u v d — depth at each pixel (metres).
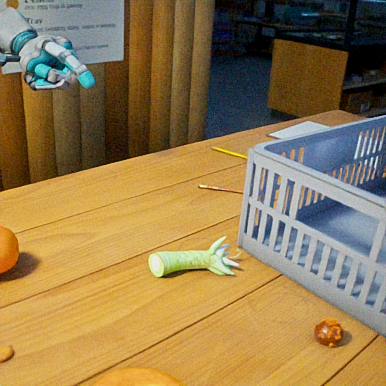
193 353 0.498
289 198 0.734
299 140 0.679
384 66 4.572
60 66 0.901
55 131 2.195
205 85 2.720
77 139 2.295
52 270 0.626
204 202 0.836
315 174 0.551
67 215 0.769
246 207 0.666
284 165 0.587
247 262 0.667
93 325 0.531
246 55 7.554
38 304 0.559
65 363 0.474
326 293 0.583
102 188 0.870
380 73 4.221
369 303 0.578
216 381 0.462
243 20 6.887
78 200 0.821
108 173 0.934
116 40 2.205
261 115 4.230
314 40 3.605
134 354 0.494
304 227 0.586
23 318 0.534
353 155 0.810
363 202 0.506
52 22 1.955
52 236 0.706
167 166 0.981
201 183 0.910
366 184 0.888
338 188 0.529
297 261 0.611
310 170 0.560
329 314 0.565
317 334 0.513
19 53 0.867
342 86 3.549
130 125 2.479
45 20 1.931
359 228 0.761
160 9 2.299
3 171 2.094
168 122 2.646
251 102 4.655
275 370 0.478
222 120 4.014
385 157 0.885
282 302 0.585
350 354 0.500
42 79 0.877
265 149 0.619
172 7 2.342
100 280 0.612
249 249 0.682
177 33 2.434
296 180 0.577
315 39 3.596
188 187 0.891
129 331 0.526
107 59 2.216
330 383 0.461
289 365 0.485
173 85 2.562
